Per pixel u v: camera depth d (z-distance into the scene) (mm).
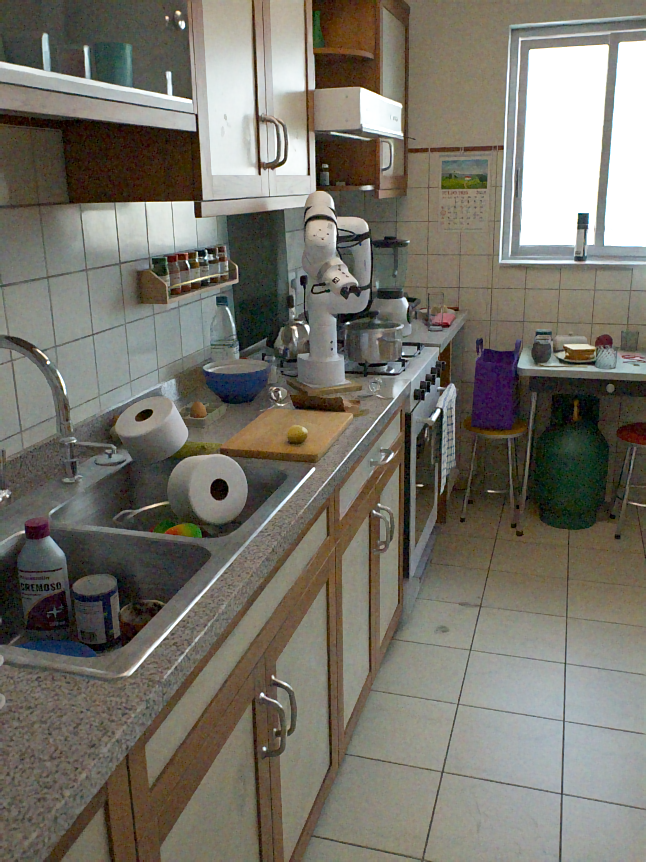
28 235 1669
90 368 1919
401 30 3422
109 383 2003
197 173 1684
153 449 1753
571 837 1913
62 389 1286
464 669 2577
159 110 1506
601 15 3323
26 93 1144
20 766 859
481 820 1969
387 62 3218
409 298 3516
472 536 3537
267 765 1476
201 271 2340
